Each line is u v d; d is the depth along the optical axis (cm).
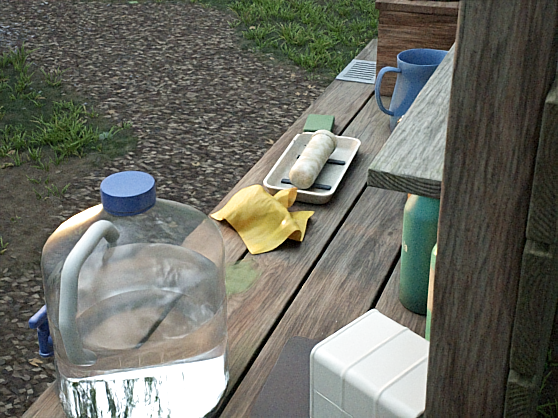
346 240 146.4
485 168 69.6
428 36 192.3
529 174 68.3
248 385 115.1
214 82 429.6
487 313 75.4
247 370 119.3
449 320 77.4
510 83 65.8
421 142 87.7
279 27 506.2
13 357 243.9
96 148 365.1
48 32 513.5
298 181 159.5
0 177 344.0
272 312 129.0
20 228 307.3
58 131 377.2
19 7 563.0
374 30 487.7
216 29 507.6
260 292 133.7
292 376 116.0
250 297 132.6
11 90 429.6
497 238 71.9
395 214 153.7
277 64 449.8
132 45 486.5
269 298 132.2
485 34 65.0
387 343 102.6
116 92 422.6
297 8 536.0
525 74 65.0
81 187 333.7
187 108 400.5
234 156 352.7
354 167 170.7
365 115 193.6
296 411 110.2
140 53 473.6
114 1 568.9
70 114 395.0
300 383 114.7
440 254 74.9
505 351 76.3
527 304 71.6
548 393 224.3
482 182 70.3
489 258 73.0
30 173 346.2
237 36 494.1
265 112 393.1
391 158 84.7
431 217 119.8
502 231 71.4
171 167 346.1
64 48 485.4
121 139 372.5
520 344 73.5
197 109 399.0
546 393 224.3
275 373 116.6
